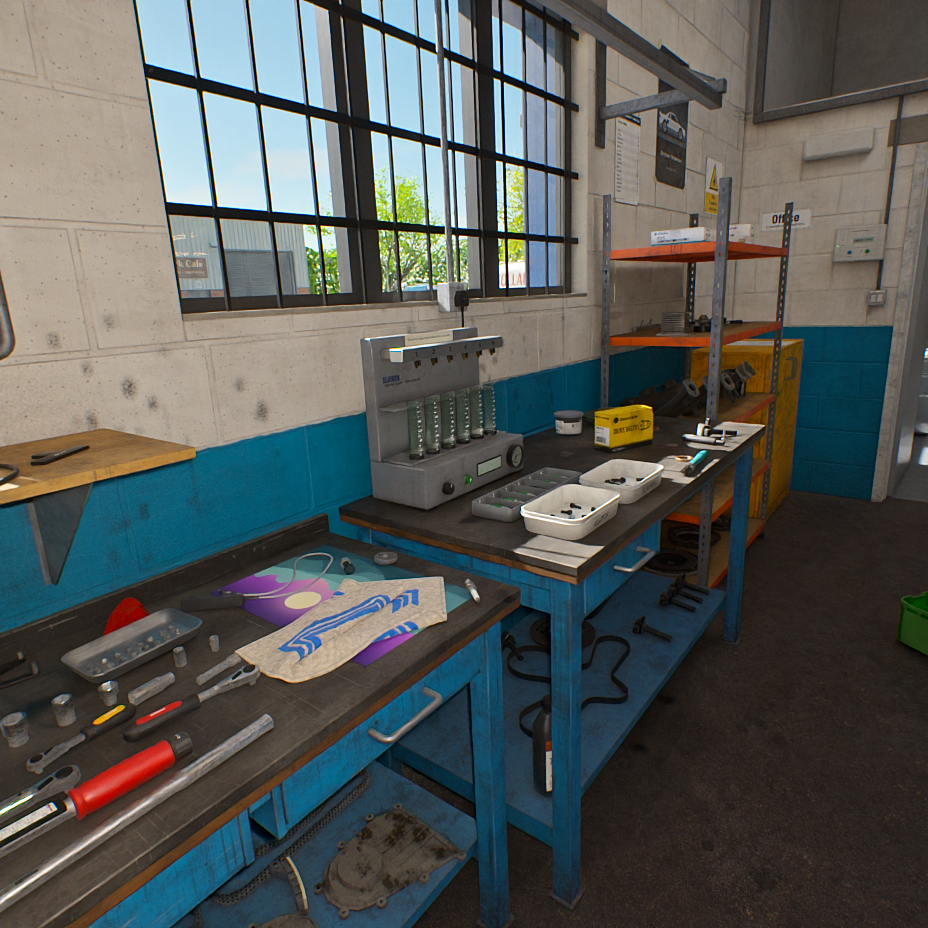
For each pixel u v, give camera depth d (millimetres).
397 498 1615
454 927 1449
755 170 4058
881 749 1932
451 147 1913
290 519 1563
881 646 2470
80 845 670
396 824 1422
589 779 1613
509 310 2200
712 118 3561
